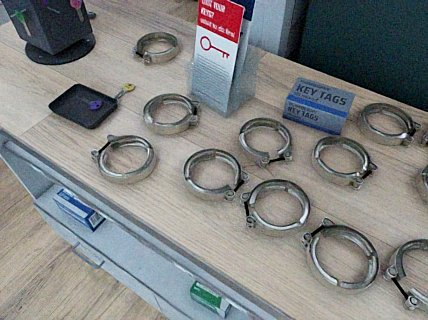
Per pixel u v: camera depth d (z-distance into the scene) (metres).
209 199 0.571
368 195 0.587
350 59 0.884
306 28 0.895
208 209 0.565
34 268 1.437
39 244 1.504
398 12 0.748
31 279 1.408
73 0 0.737
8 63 0.800
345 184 0.597
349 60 0.887
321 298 0.479
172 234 0.536
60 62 0.796
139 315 1.329
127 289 1.390
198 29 0.642
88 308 1.341
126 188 0.588
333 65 0.922
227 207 0.568
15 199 1.645
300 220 0.535
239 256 0.515
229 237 0.534
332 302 0.476
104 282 1.406
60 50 0.785
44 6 0.707
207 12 0.610
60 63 0.797
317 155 0.618
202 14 0.619
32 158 1.003
